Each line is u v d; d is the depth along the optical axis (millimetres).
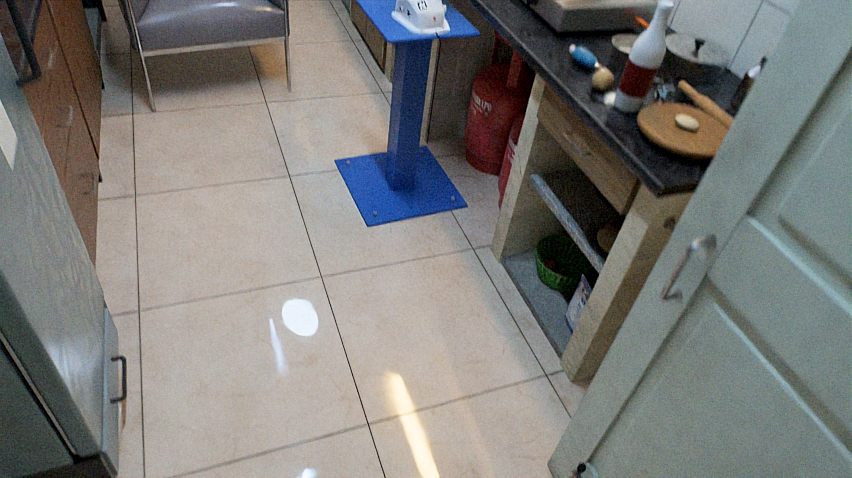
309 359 1886
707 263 1014
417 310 2083
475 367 1935
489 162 2673
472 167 2742
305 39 3488
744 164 912
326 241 2282
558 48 1814
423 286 2169
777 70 835
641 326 1207
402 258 2261
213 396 1756
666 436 1194
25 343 1097
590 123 1545
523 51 1798
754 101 877
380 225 2383
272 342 1918
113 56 3104
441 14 1973
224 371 1821
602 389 1378
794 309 872
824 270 827
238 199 2401
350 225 2363
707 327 1042
